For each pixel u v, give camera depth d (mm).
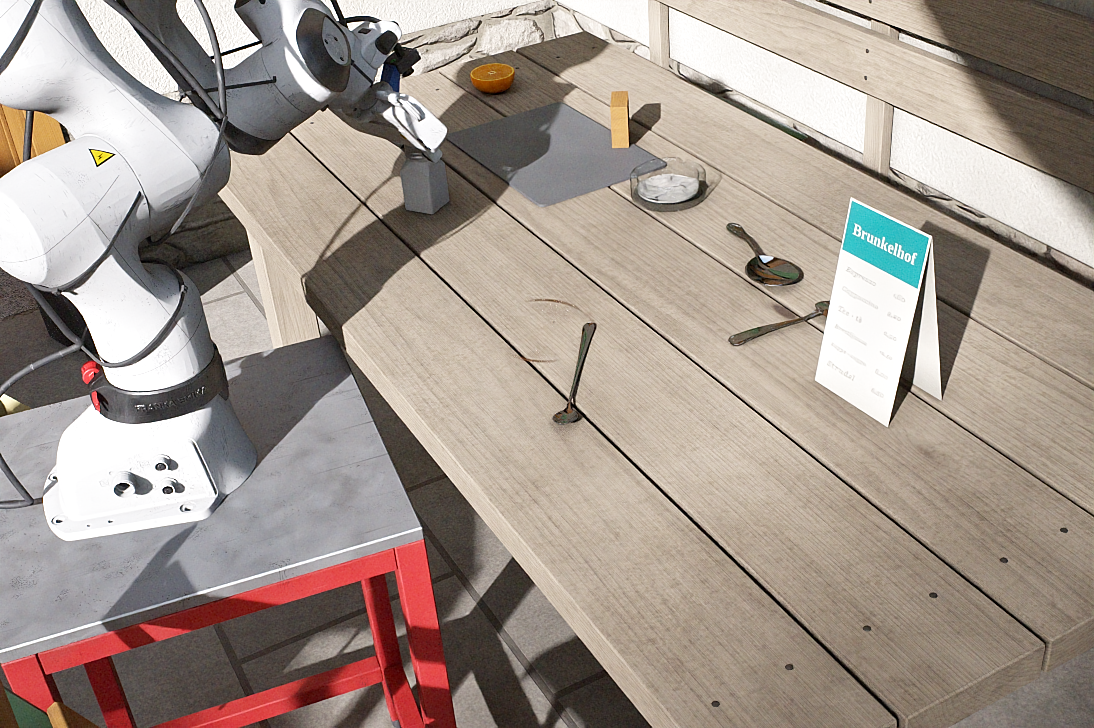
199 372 1312
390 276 1609
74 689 2096
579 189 1765
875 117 2390
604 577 1127
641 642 1059
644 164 1816
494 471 1264
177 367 1289
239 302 3118
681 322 1467
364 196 1809
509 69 2091
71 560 1299
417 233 1702
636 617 1084
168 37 1425
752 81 2749
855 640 1043
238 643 2154
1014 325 1409
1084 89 1915
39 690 1236
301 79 1464
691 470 1242
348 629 2162
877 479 1210
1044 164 2031
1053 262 2144
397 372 1426
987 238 1573
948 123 2191
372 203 1788
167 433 1312
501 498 1229
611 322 1479
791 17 2476
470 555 2292
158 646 2163
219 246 3306
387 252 1663
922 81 2214
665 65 3011
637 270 1575
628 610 1091
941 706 989
